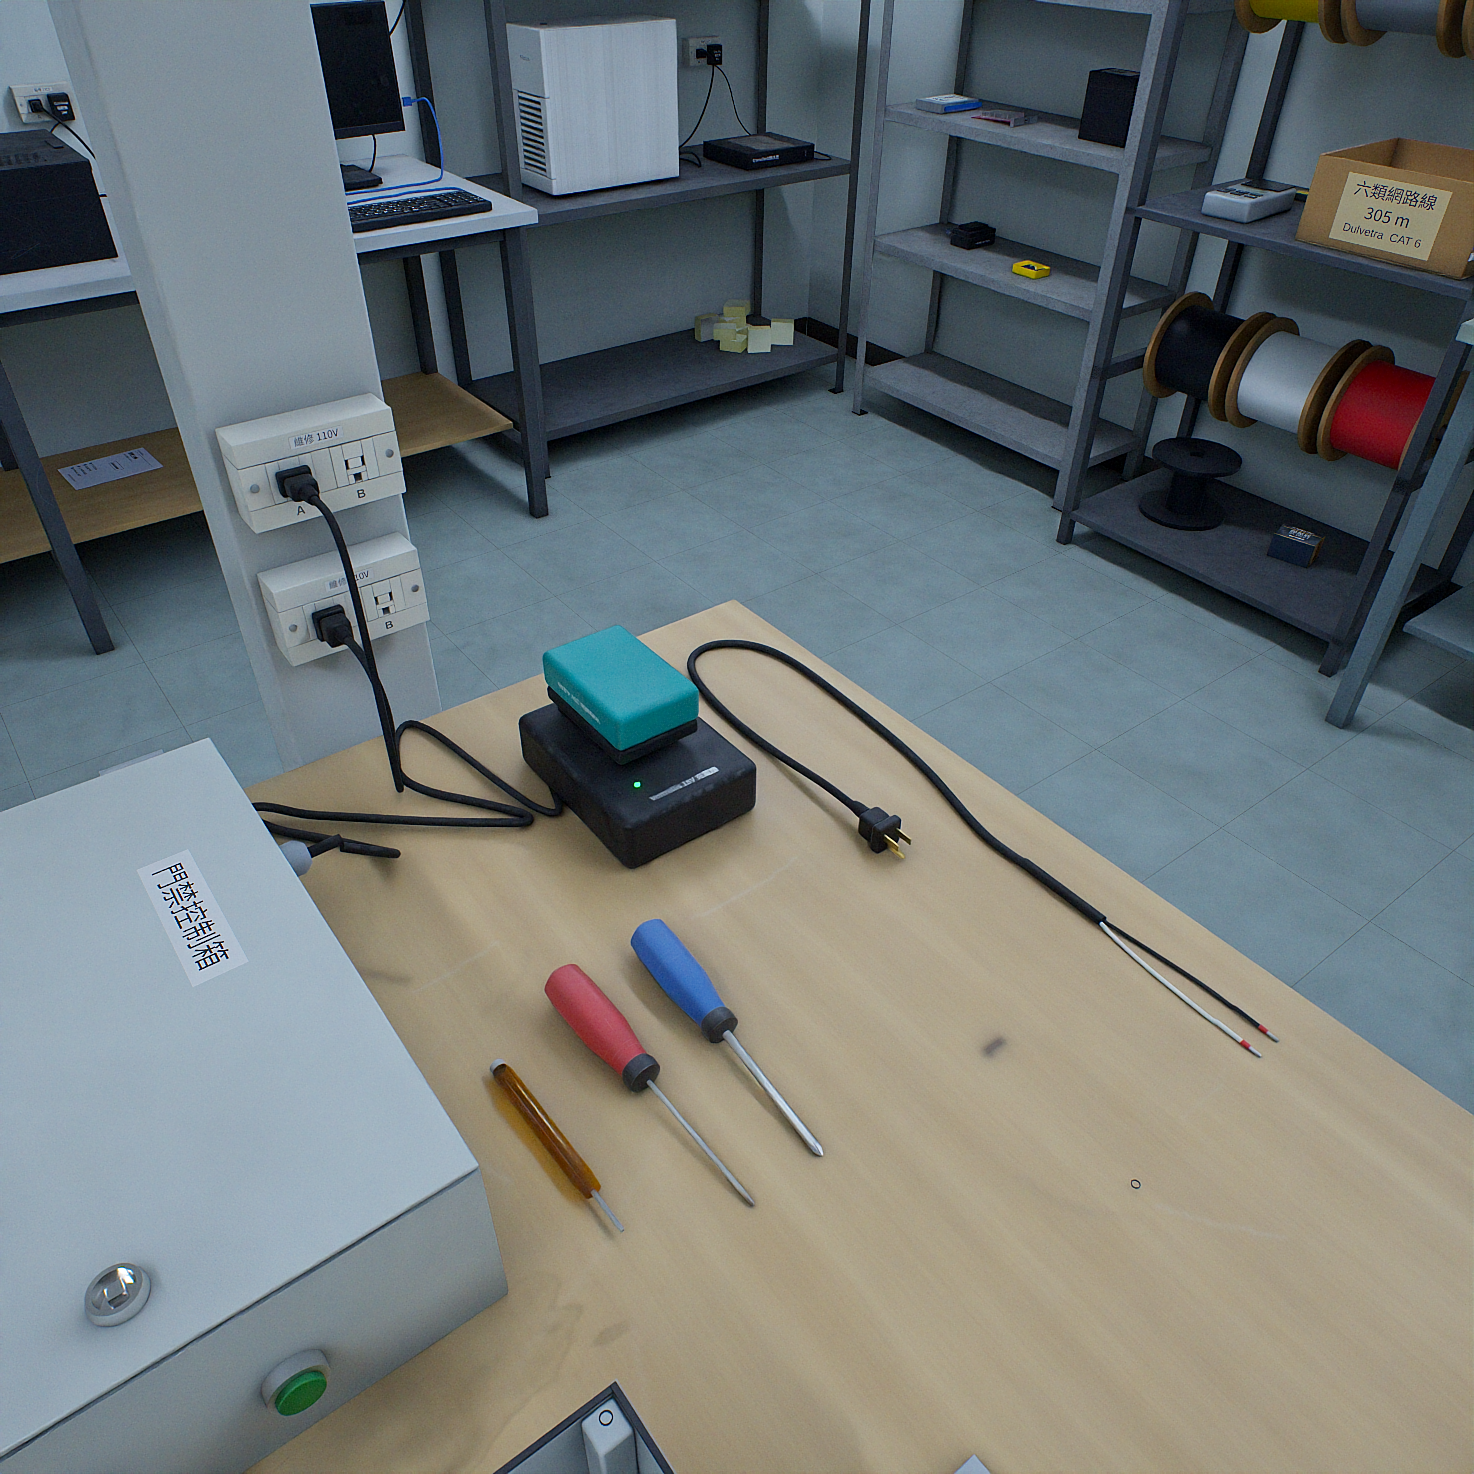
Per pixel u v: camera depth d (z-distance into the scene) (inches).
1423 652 104.68
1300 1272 24.36
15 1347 18.16
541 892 32.98
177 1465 19.80
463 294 134.87
